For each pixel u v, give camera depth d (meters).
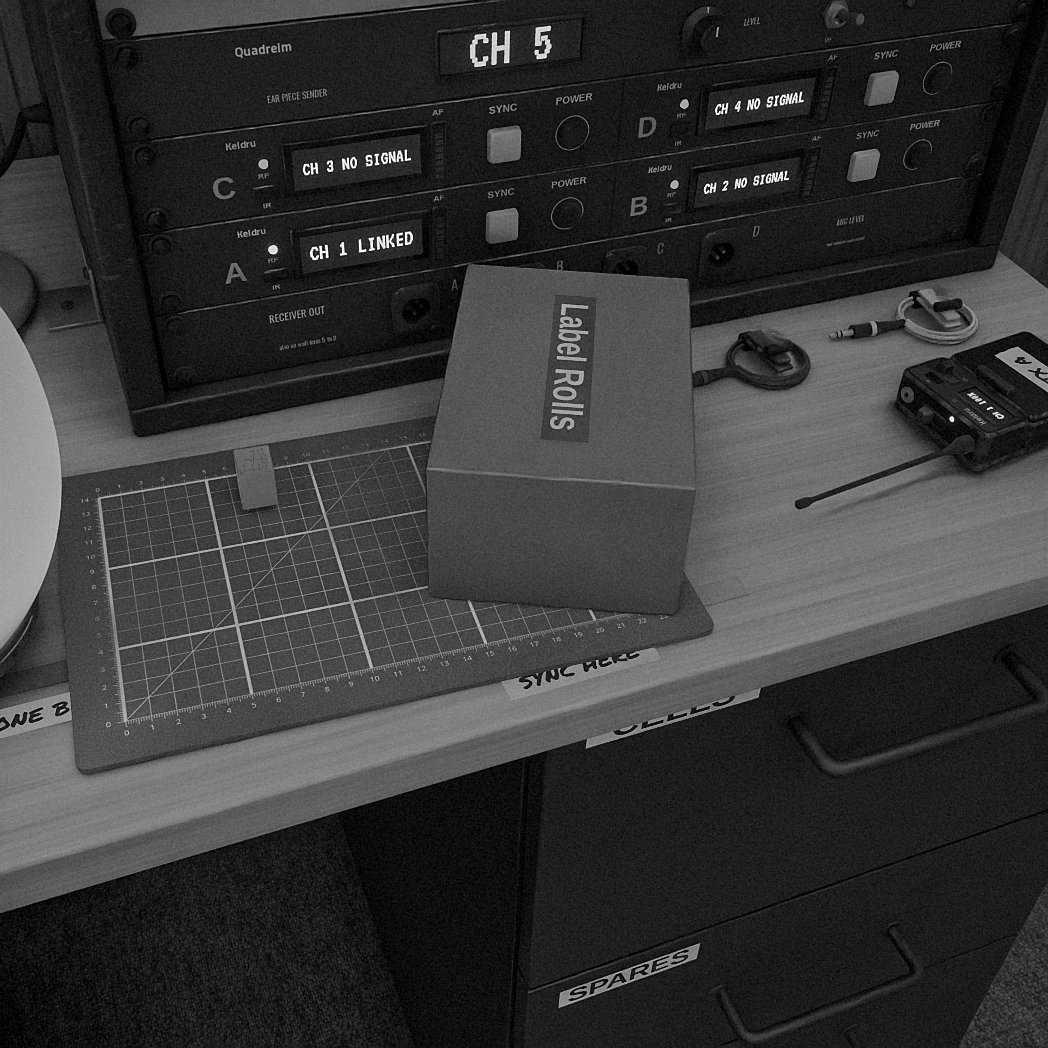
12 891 0.478
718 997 0.818
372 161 0.613
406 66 0.591
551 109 0.633
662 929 0.740
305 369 0.673
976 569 0.604
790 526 0.622
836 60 0.676
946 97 0.719
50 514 0.489
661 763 0.625
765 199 0.716
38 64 0.850
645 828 0.660
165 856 0.498
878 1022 0.969
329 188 0.614
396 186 0.629
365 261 0.647
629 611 0.569
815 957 0.847
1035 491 0.648
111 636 0.551
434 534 0.547
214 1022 1.258
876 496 0.641
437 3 0.578
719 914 0.754
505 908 0.726
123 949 1.312
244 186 0.600
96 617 0.558
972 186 0.764
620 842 0.659
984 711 0.713
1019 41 0.713
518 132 0.629
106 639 0.549
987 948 0.952
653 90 0.647
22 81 0.853
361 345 0.681
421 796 0.904
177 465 0.635
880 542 0.616
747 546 0.611
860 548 0.612
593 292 0.625
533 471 0.524
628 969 0.756
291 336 0.662
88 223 0.582
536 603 0.570
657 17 0.622
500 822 0.691
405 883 1.069
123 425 0.662
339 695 0.531
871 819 0.747
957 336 0.738
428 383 0.698
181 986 1.284
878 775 0.716
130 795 0.495
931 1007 0.990
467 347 0.587
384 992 1.286
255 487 0.598
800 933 0.814
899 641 0.594
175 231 0.602
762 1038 0.798
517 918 0.711
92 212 0.570
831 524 0.624
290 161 0.598
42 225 0.806
